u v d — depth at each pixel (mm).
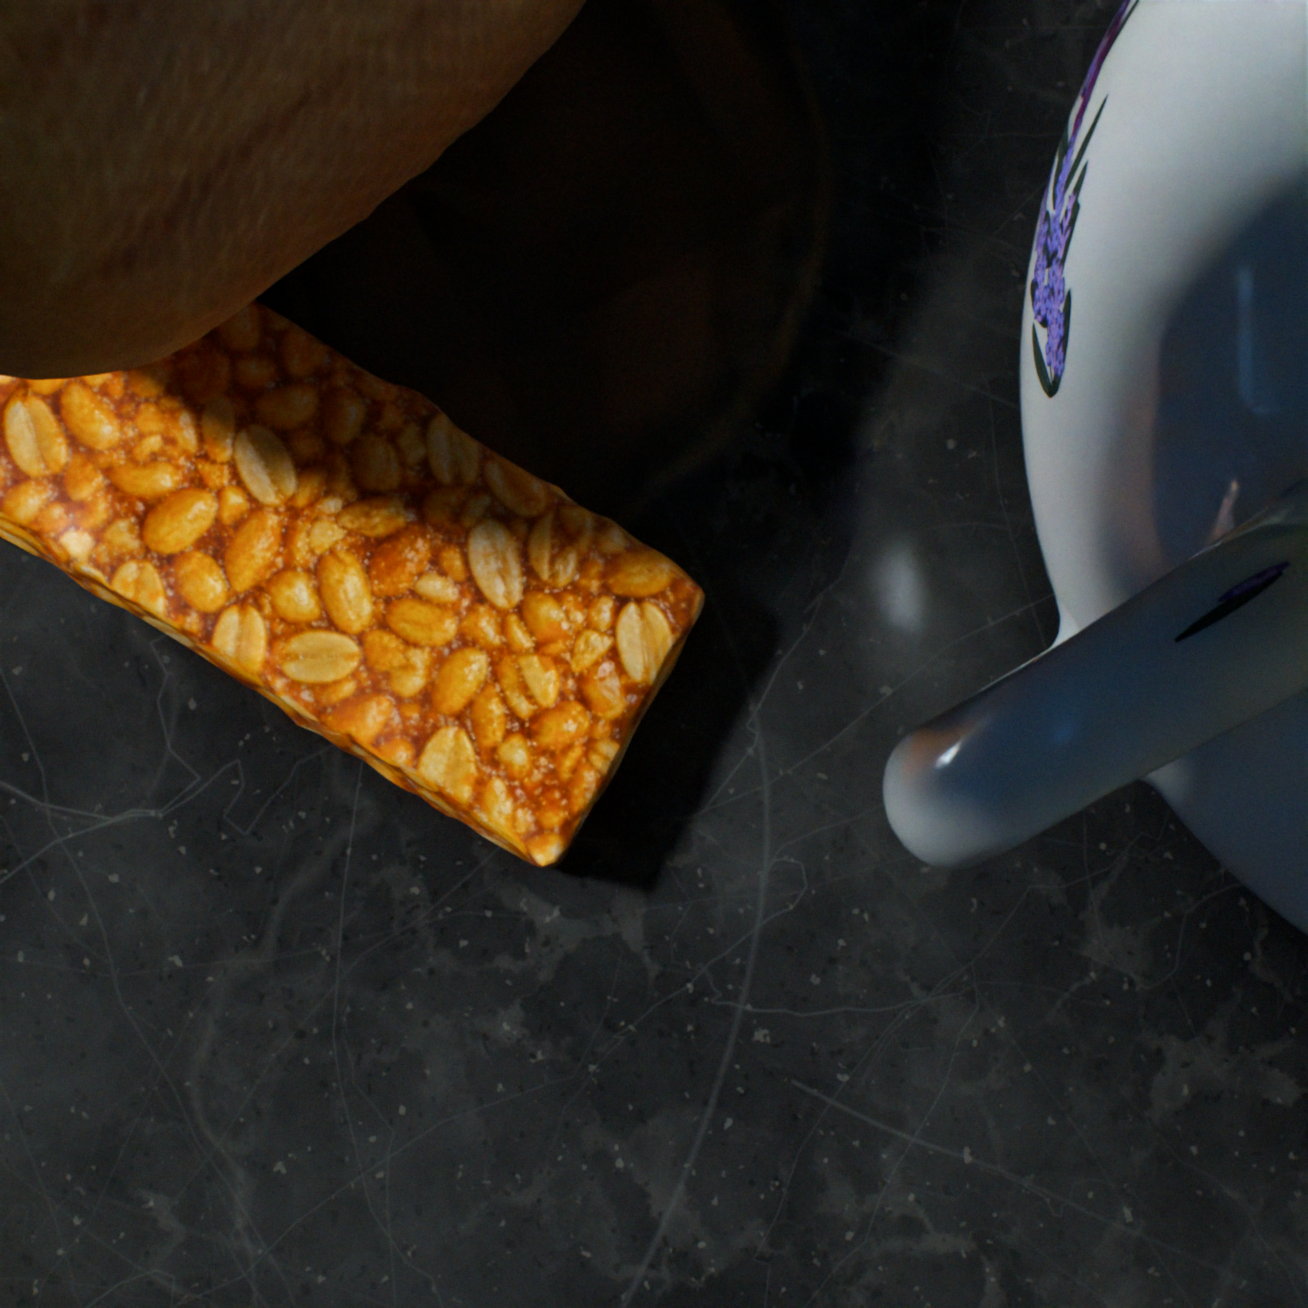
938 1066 341
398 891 339
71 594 340
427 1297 333
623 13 354
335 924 338
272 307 346
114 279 261
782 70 355
